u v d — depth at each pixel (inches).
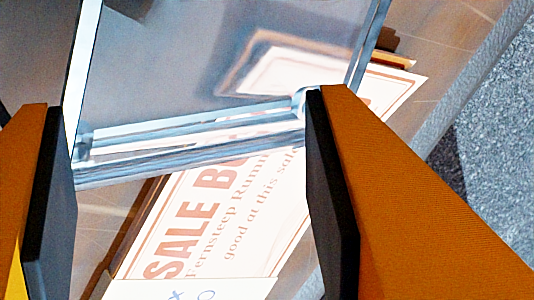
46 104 5.02
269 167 10.30
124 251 9.90
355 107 4.88
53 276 4.36
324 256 4.72
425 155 12.39
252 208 10.60
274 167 10.35
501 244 3.84
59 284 4.51
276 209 10.87
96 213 9.47
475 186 79.14
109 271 10.06
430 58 11.09
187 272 10.64
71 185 5.19
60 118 4.95
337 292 4.31
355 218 4.19
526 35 69.62
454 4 10.72
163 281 10.47
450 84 11.66
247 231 10.81
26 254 4.02
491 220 84.88
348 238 4.07
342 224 4.14
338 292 4.28
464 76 11.73
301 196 11.00
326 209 4.53
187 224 10.12
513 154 79.69
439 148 72.08
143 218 9.75
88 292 10.14
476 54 11.59
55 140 4.77
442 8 10.64
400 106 11.33
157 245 10.05
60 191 4.77
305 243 11.96
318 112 4.91
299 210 11.15
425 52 10.96
